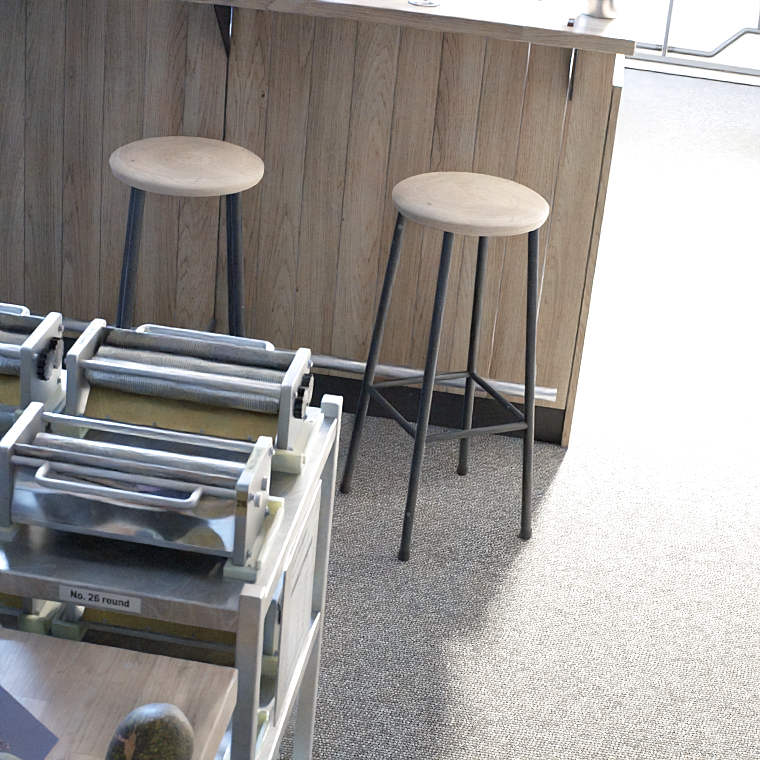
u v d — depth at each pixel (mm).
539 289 3806
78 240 3929
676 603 3368
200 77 3715
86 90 3768
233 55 3682
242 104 3727
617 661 3159
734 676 3144
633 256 5223
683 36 7425
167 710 1462
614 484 3816
